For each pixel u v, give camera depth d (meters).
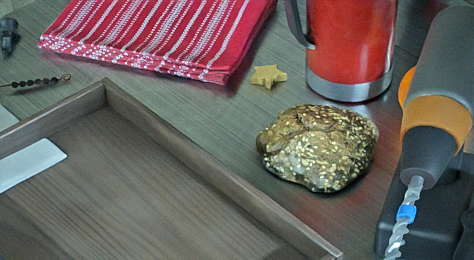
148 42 1.137
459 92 0.764
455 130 0.747
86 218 0.948
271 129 1.005
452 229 0.863
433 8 1.047
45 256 0.915
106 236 0.931
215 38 1.137
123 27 1.161
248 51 1.135
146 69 1.119
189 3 1.190
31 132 1.013
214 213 0.947
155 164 0.998
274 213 0.906
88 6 1.192
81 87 1.101
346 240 0.924
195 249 0.916
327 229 0.935
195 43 1.133
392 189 0.902
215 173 0.955
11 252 0.920
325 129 0.981
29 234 0.936
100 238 0.929
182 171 0.989
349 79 1.037
